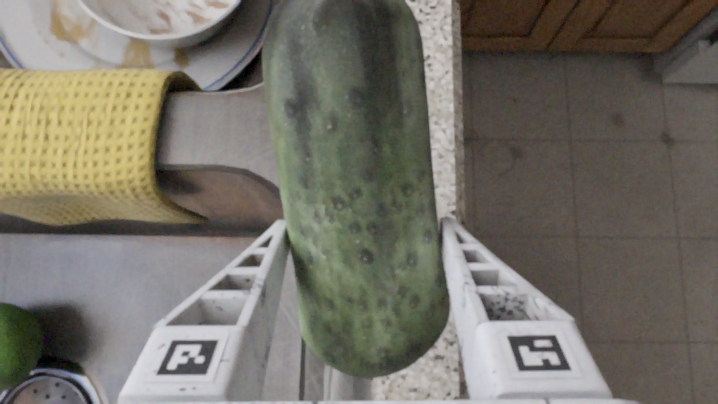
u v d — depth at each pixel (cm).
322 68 15.3
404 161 16.7
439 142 27.9
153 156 27.2
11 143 27.2
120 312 44.3
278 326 43.7
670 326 112.9
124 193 27.9
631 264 115.8
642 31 104.2
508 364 11.4
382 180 16.4
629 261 115.9
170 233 44.4
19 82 28.2
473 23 103.0
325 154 15.9
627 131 121.9
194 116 28.3
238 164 27.7
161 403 10.0
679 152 120.5
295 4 15.8
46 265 45.3
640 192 118.9
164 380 11.3
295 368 42.8
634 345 112.3
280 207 32.1
